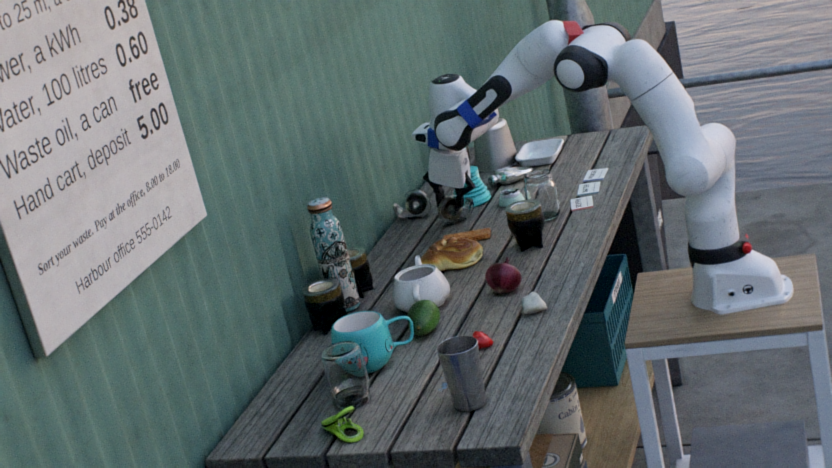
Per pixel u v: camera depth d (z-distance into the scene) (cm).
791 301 296.0
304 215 315.5
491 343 273.0
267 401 272.9
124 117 238.0
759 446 320.3
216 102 278.2
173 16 264.9
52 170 216.3
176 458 249.3
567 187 355.7
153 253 242.7
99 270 226.0
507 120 482.7
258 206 292.6
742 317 293.9
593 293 400.6
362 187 346.6
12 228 205.2
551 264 308.0
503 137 381.4
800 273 308.5
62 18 223.1
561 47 298.9
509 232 333.6
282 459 249.2
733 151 297.0
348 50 348.4
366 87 358.7
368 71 358.6
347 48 348.1
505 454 234.9
